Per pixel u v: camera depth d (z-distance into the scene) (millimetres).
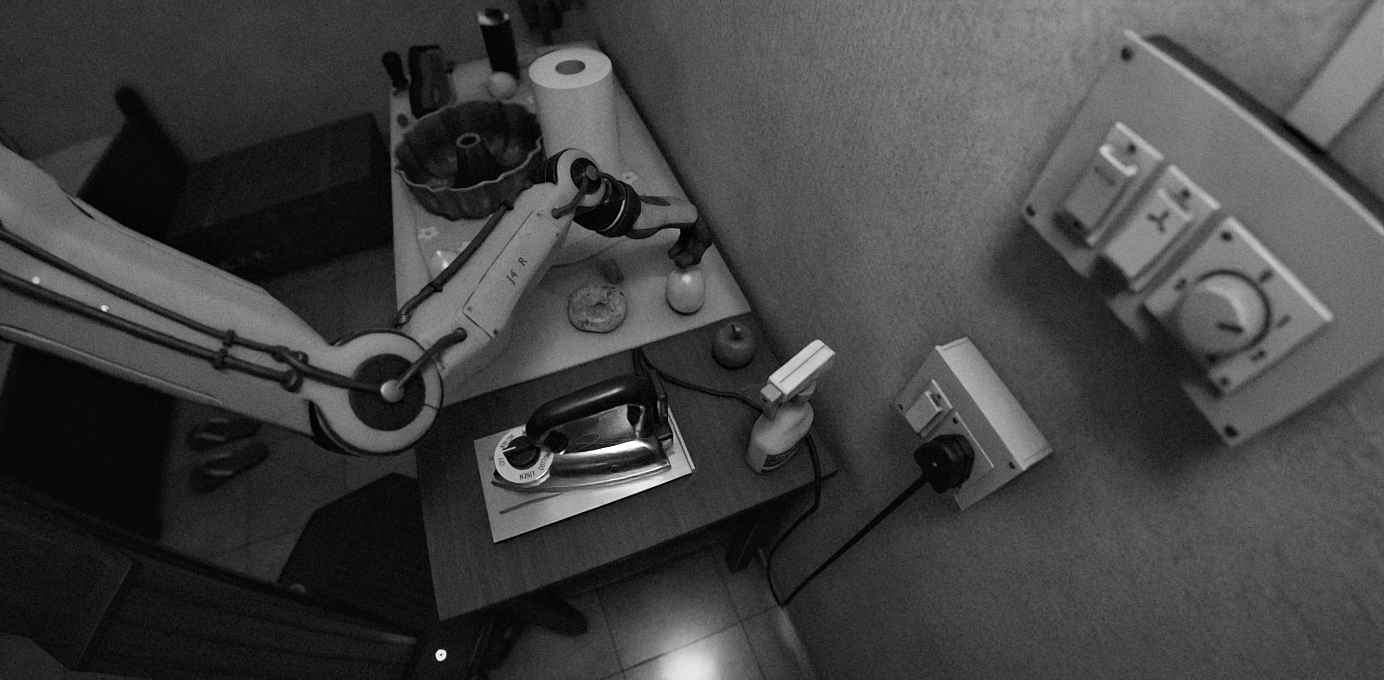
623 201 577
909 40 357
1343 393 168
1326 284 148
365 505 1121
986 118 317
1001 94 300
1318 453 181
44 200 215
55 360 1064
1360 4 129
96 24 1373
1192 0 185
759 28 549
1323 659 182
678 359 753
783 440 582
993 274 352
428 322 391
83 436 1108
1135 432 274
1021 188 309
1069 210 241
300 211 1643
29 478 894
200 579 500
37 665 996
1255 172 163
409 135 887
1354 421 165
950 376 378
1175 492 256
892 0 358
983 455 363
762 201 679
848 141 466
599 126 796
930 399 398
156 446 1365
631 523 617
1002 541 413
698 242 694
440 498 624
